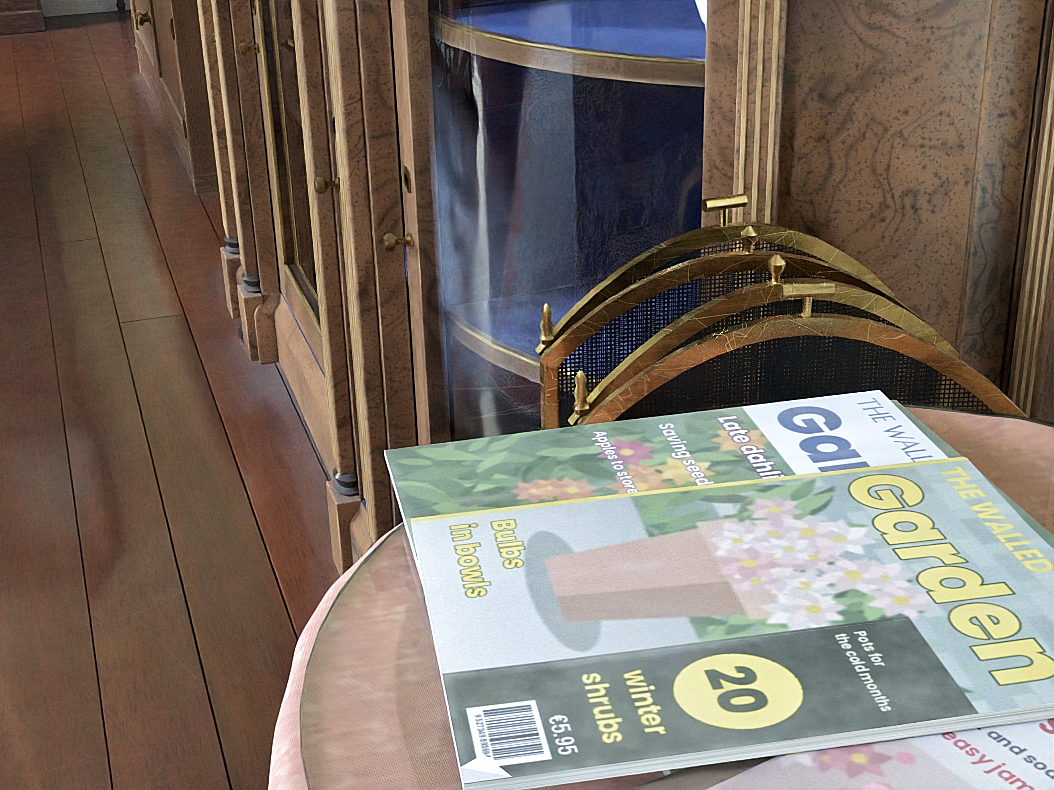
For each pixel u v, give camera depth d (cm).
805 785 59.1
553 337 111.1
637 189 155.3
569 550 74.9
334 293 171.5
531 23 135.0
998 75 116.3
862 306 104.7
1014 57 116.1
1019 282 124.9
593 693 63.9
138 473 227.5
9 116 413.7
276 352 245.4
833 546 74.4
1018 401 127.6
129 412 246.4
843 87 116.2
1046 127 118.2
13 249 317.8
